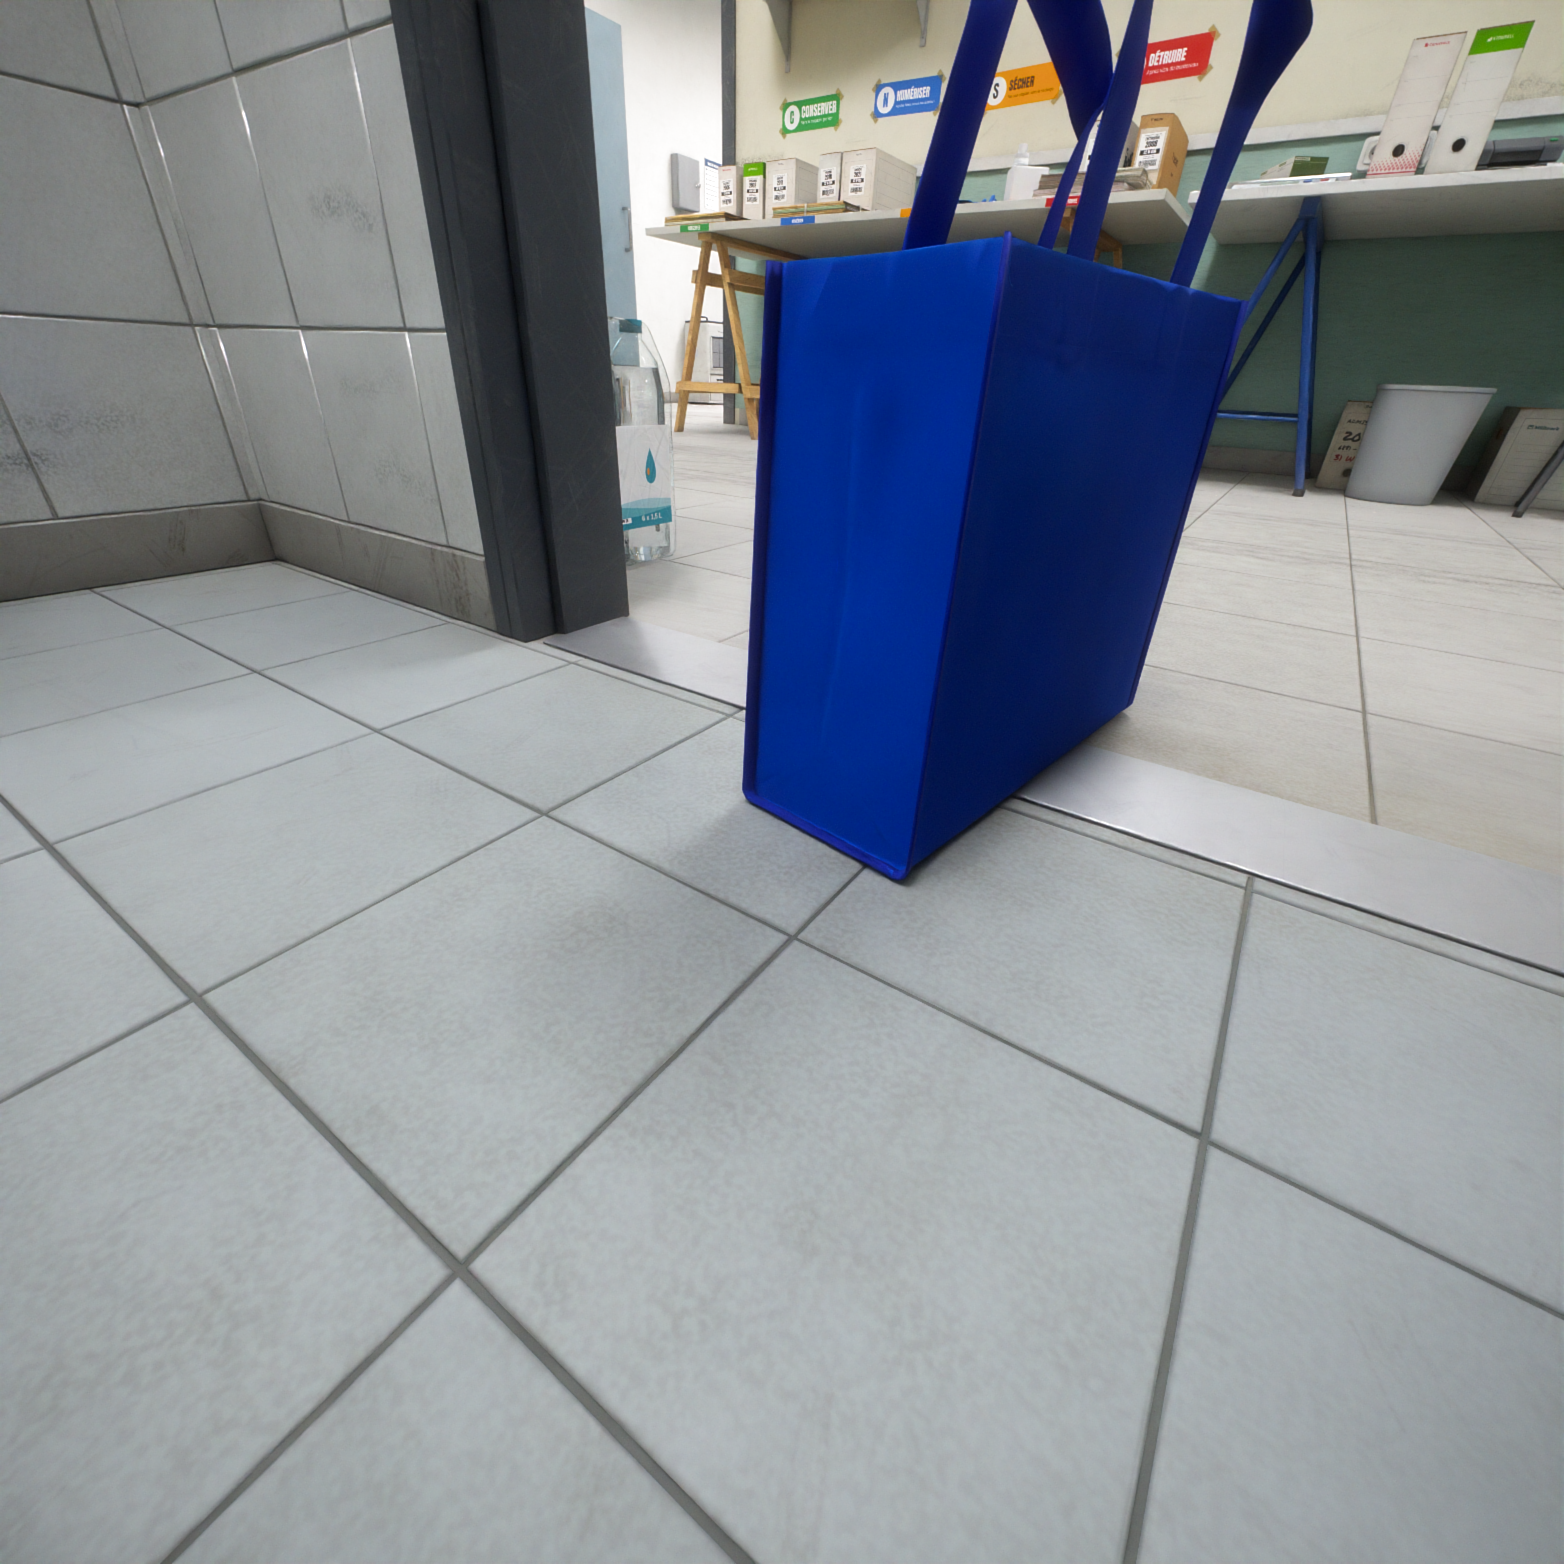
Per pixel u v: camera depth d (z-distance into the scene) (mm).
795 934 389
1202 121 2441
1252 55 383
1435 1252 257
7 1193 254
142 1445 197
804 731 456
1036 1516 192
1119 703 638
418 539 815
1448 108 1678
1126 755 591
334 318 736
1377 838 489
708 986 351
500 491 688
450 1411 206
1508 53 1600
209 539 948
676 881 423
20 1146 268
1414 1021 350
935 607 360
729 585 1003
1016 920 404
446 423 704
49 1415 202
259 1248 242
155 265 830
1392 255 2320
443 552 784
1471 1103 310
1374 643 889
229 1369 213
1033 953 381
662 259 5338
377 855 433
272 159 692
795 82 3087
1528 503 1921
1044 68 2613
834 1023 335
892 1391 214
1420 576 1243
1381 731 655
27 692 610
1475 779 579
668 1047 319
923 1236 253
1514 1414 215
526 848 444
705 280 2968
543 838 454
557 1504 190
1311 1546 189
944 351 317
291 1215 251
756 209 3020
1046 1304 236
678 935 382
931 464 338
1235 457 2749
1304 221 1921
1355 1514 195
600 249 677
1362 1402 217
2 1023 316
